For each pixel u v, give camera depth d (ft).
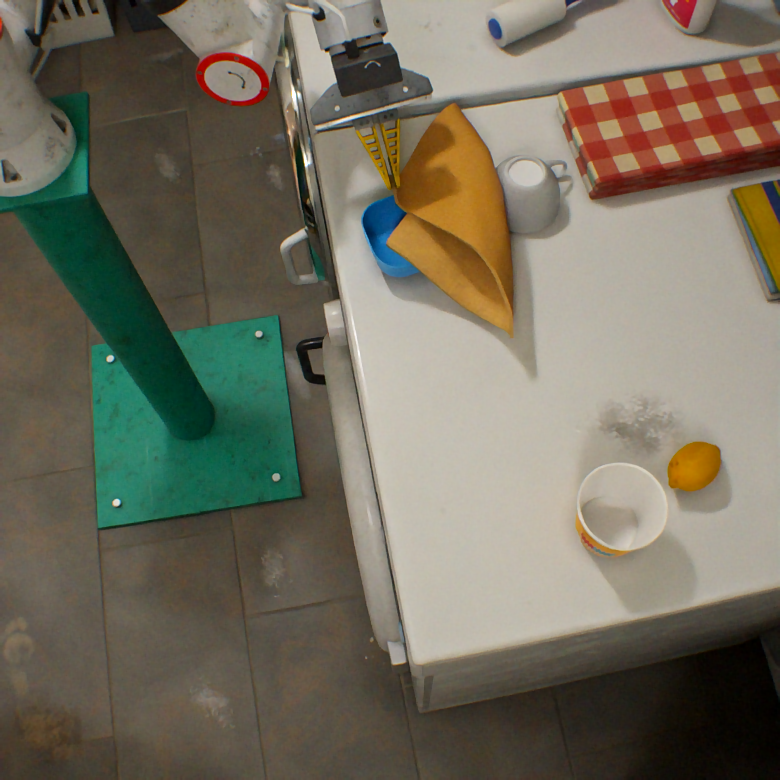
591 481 2.862
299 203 4.973
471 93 3.806
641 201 3.551
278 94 4.855
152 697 5.891
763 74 3.659
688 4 3.776
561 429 3.164
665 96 3.613
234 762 5.712
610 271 3.421
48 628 6.092
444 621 2.903
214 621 6.093
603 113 3.579
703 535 2.994
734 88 3.627
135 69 8.164
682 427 3.155
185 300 7.130
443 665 3.019
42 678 5.952
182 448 6.572
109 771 5.698
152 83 8.084
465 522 3.036
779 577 2.927
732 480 3.070
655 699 5.805
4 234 7.448
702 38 3.909
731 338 3.293
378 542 3.873
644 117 3.573
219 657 5.993
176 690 5.908
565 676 5.073
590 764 5.652
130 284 4.715
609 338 3.305
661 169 3.463
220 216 7.451
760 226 3.396
